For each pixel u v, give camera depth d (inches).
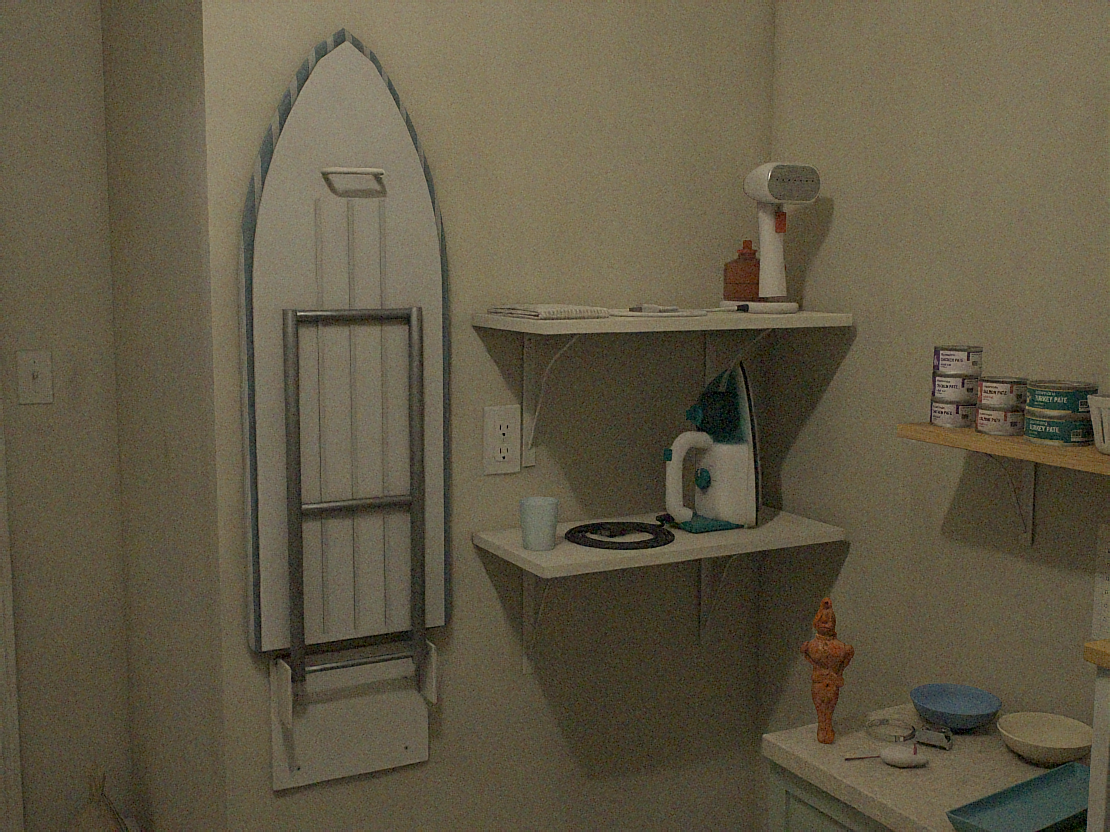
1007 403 64.94
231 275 72.18
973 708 70.19
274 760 76.29
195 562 79.93
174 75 77.32
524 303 81.16
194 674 82.25
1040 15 67.72
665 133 84.64
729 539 79.43
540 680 85.00
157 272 85.85
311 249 72.59
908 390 78.15
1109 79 64.15
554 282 82.00
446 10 76.40
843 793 62.00
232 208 71.77
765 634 92.69
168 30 78.15
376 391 75.46
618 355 84.92
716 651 91.73
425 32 75.94
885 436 80.21
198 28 70.86
